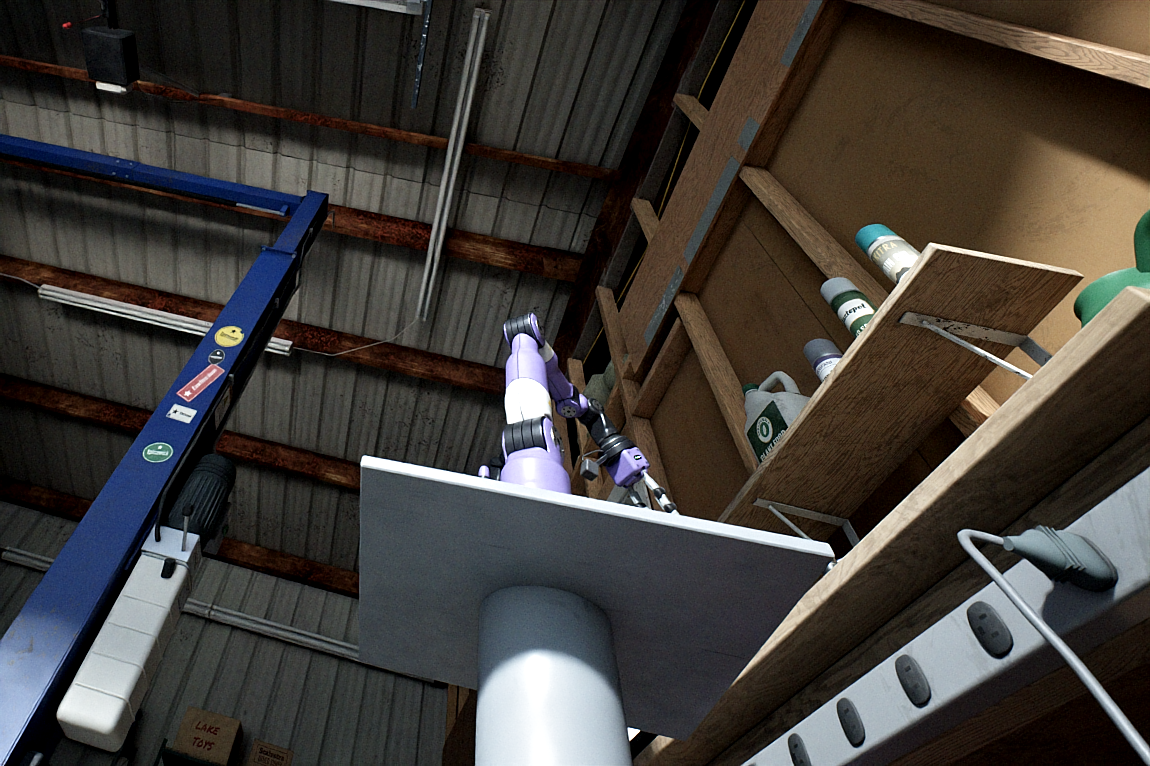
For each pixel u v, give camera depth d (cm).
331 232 446.6
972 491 46.6
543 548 53.1
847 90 158.4
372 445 539.1
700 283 219.4
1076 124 98.4
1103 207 92.0
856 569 54.2
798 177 172.7
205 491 189.2
